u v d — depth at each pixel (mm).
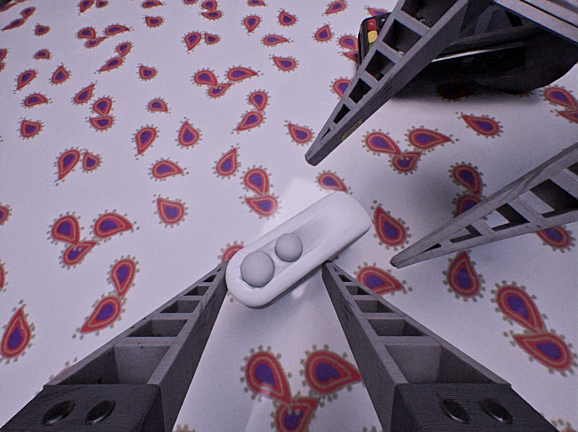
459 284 164
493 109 219
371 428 138
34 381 161
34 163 238
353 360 151
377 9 292
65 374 52
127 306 176
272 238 116
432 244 83
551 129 206
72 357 165
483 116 217
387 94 100
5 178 233
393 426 51
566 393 137
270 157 218
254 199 202
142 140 239
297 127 230
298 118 234
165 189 214
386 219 186
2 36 335
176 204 207
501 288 161
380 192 196
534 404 136
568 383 139
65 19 340
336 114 104
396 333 74
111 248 195
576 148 65
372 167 206
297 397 146
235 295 105
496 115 217
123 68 287
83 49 308
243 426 143
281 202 199
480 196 187
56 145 245
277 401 146
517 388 140
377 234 182
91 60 298
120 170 226
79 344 168
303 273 110
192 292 94
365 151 213
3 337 174
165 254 189
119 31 318
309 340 158
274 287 105
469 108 222
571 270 162
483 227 75
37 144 248
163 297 176
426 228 181
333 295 104
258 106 245
